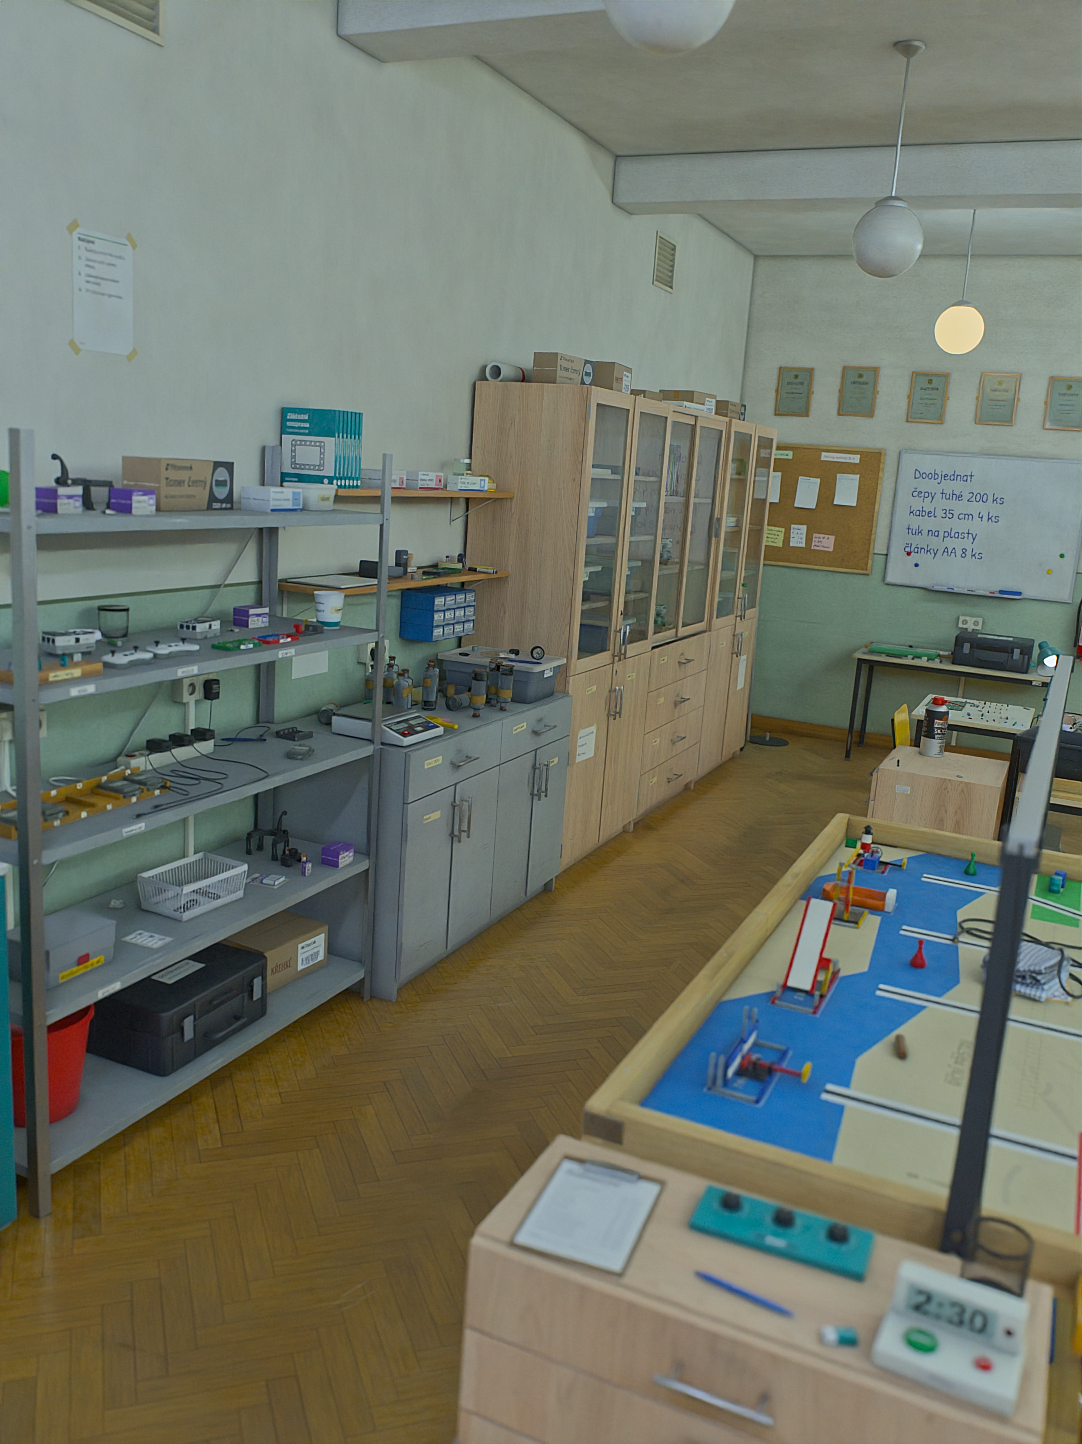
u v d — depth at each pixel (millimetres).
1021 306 7587
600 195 5797
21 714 2497
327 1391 2300
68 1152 2807
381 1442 2189
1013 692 7992
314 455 3806
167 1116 3205
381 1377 2346
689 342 7289
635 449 5246
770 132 5290
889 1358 1398
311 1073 3483
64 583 3136
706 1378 1475
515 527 4956
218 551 3670
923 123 4991
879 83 4537
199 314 3436
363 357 4208
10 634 3001
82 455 3124
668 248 6789
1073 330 7484
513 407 4871
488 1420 1637
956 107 4749
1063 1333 2264
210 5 3283
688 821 6300
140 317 3232
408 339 4452
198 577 3605
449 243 4610
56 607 3123
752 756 7885
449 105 4458
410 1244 2754
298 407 3803
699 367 7530
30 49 2786
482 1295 1603
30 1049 2660
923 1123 2084
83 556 3181
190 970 3397
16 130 2787
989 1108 1648
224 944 3592
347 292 4064
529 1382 1593
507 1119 3313
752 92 4758
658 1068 2178
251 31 3445
